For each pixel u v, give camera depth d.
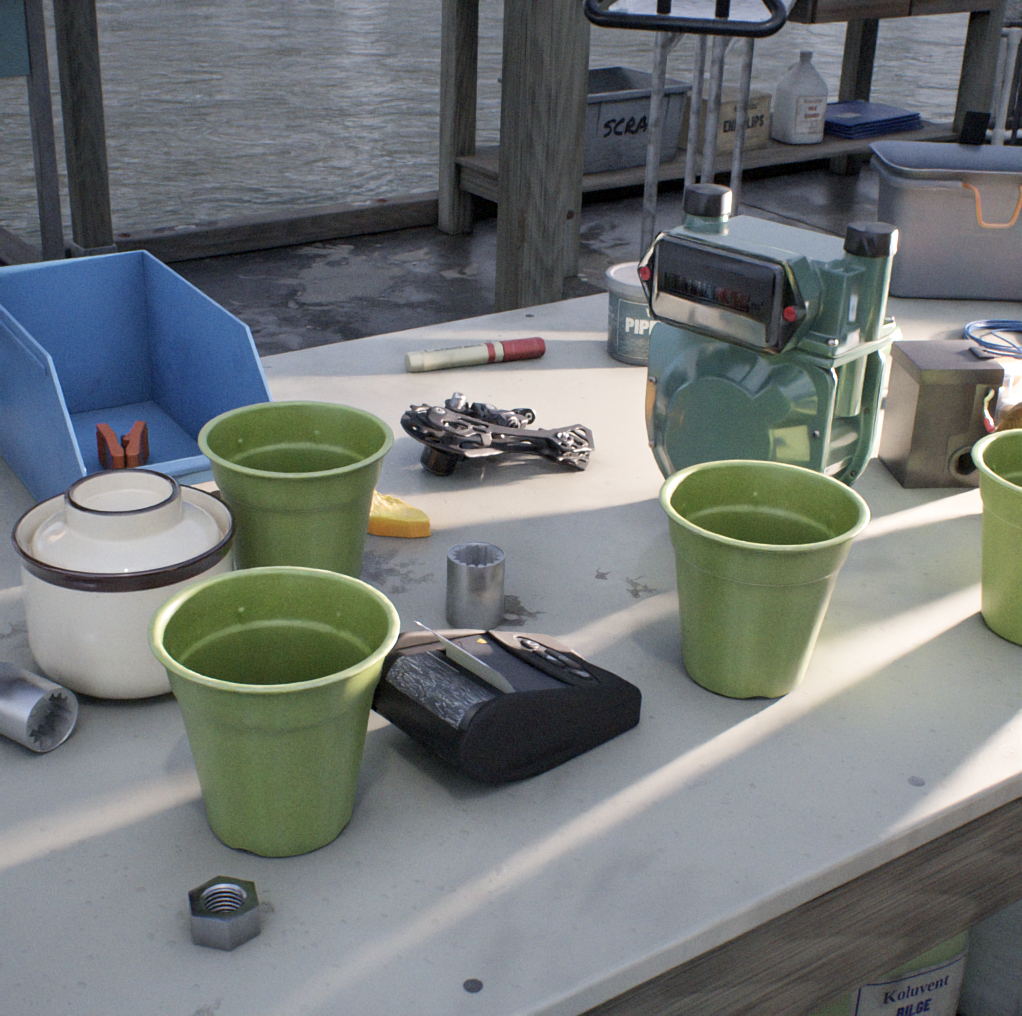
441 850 0.776
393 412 1.300
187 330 1.185
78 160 4.246
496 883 0.755
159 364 1.259
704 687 0.924
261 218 4.778
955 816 0.831
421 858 0.770
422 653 0.846
